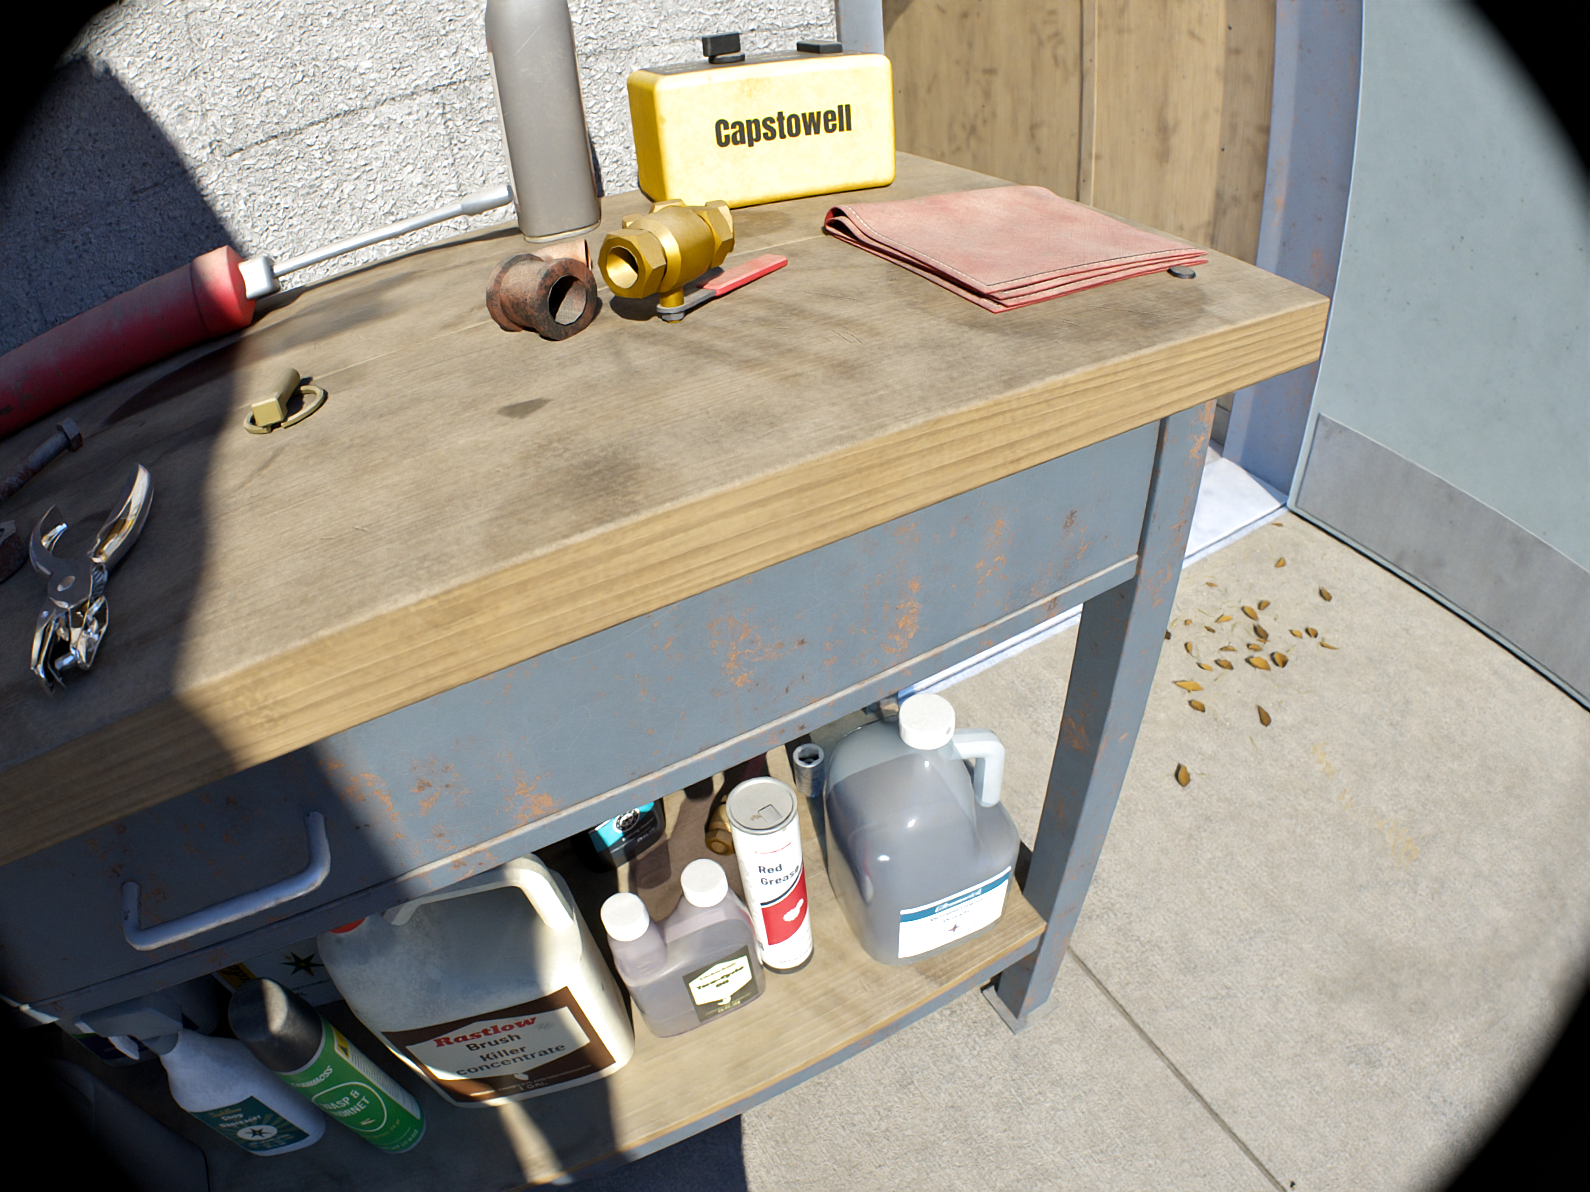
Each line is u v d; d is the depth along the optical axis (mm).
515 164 523
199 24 490
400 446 334
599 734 380
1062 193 2055
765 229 529
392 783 339
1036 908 798
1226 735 1242
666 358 376
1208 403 466
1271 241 1514
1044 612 497
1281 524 1645
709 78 510
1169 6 1500
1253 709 1276
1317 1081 797
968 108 2224
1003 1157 803
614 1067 688
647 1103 674
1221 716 1273
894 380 342
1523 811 1021
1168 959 970
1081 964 990
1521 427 1128
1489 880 948
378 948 532
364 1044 712
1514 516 1196
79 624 232
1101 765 640
